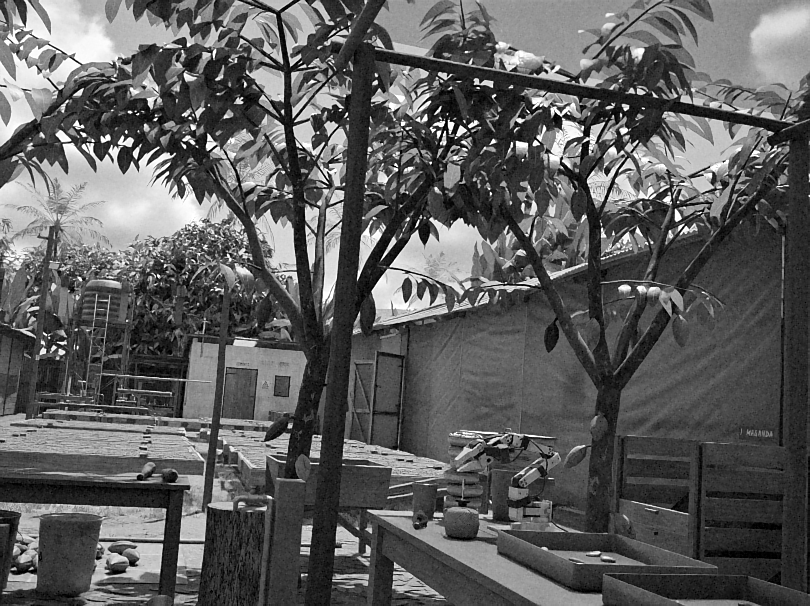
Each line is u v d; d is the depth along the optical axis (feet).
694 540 19.412
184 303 118.717
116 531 20.976
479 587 5.883
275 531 10.370
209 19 13.945
